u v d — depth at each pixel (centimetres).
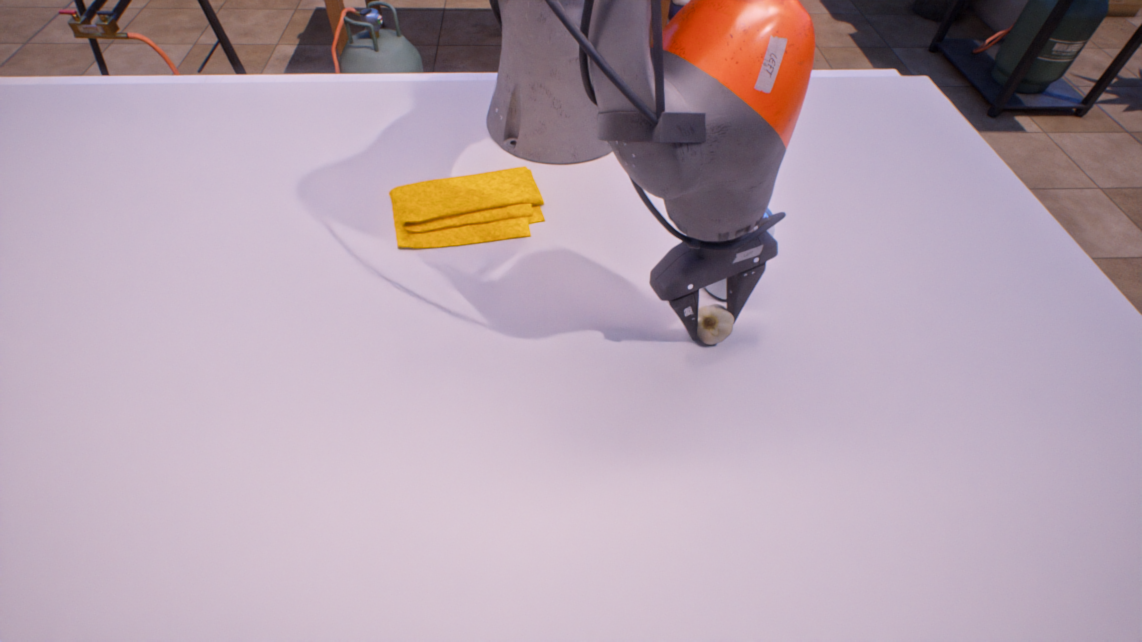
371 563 53.8
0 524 54.9
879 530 57.3
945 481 60.8
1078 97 276.4
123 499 56.8
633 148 45.1
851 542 56.5
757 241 60.3
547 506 57.7
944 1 328.5
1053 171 248.4
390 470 59.6
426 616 51.2
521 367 68.1
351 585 52.6
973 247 83.7
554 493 58.6
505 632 50.6
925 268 80.7
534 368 68.1
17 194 84.2
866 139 100.1
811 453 62.3
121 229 80.4
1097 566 55.8
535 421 63.7
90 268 75.6
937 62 306.3
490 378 67.0
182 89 103.0
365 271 76.9
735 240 57.7
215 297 73.3
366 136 95.9
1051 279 80.1
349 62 209.5
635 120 42.7
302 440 61.4
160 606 51.0
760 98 42.4
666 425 63.9
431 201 83.3
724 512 57.9
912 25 333.3
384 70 208.8
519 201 83.9
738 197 49.8
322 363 67.5
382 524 56.1
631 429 63.4
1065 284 79.6
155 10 314.6
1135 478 61.7
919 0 338.7
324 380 66.1
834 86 111.1
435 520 56.5
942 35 305.9
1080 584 54.7
